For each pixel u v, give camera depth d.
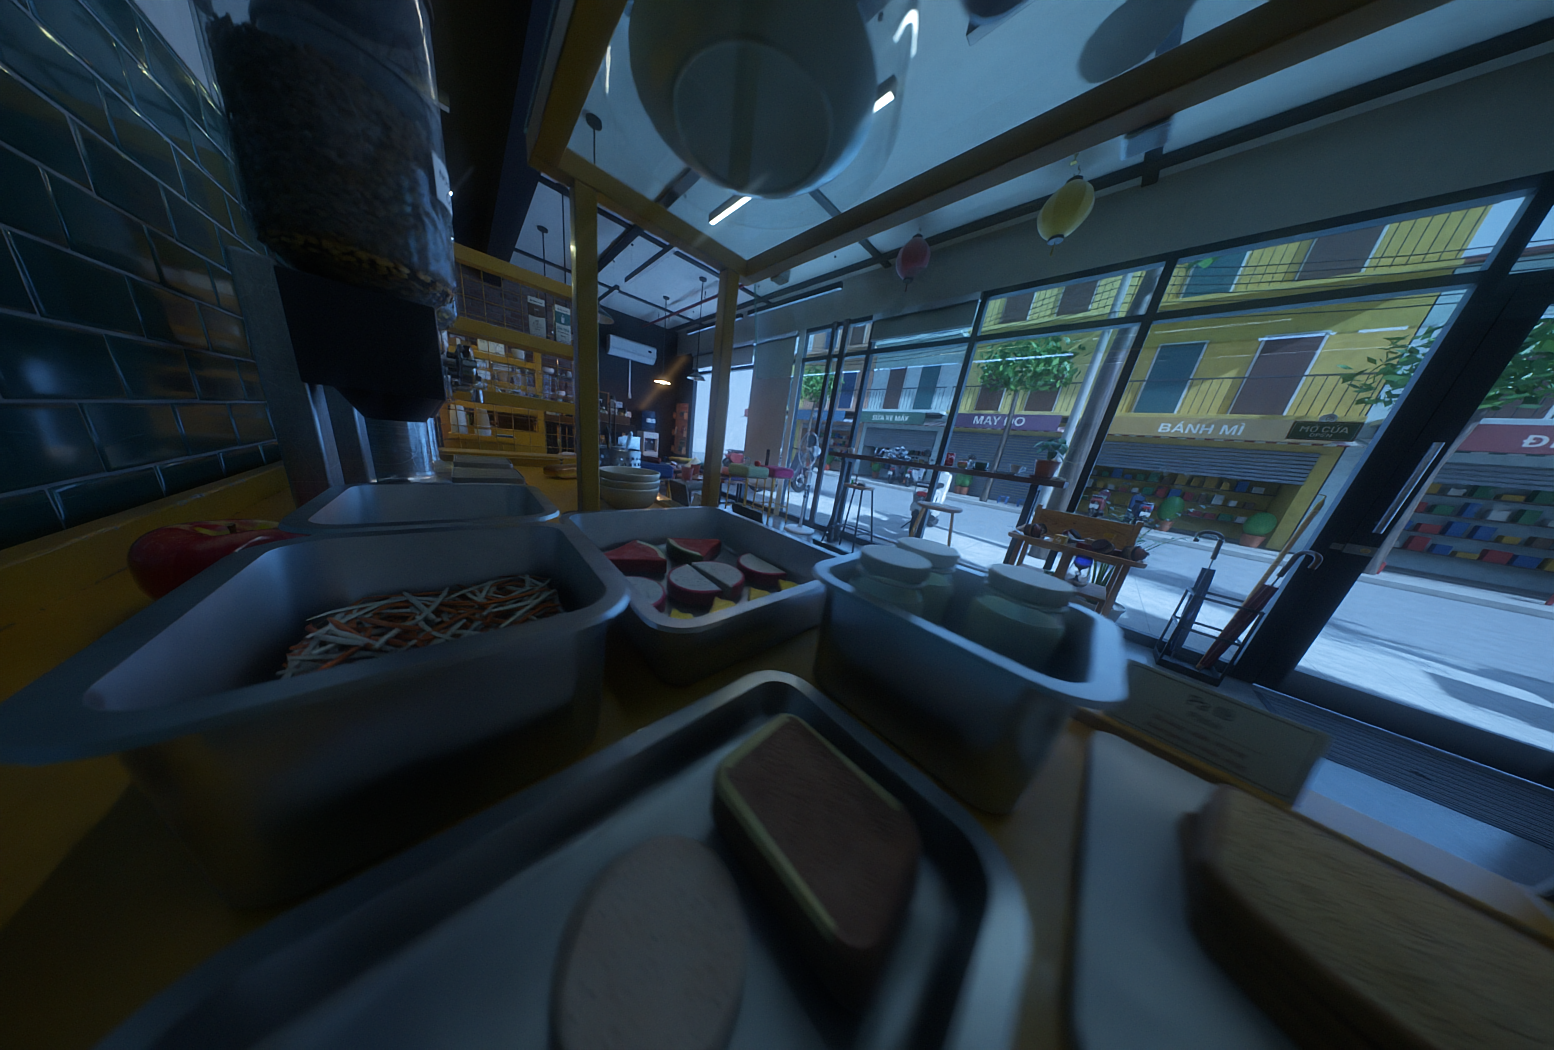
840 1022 0.109
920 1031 0.108
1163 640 2.197
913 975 0.121
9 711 0.081
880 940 0.110
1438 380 1.506
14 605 0.226
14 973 0.100
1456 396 1.482
